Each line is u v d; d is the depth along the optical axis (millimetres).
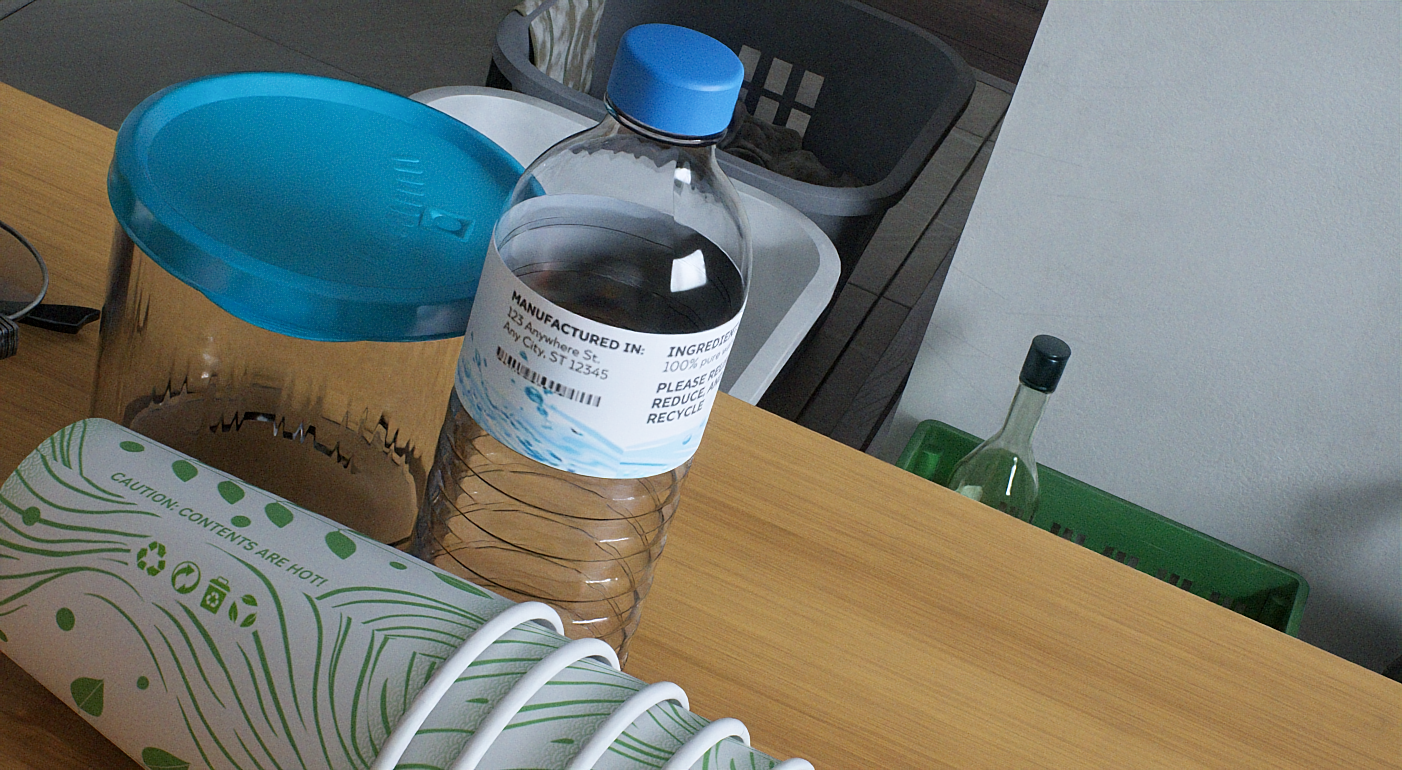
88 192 806
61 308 741
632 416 584
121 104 2714
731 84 565
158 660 559
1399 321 2157
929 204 3017
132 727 567
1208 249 2183
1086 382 2266
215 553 565
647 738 542
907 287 2844
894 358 2708
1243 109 2126
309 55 2913
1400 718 763
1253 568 2249
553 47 2550
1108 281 2222
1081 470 2302
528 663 551
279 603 557
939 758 691
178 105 669
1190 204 2173
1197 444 2257
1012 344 2273
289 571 562
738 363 2338
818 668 709
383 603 557
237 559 564
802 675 705
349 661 547
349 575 563
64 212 793
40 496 578
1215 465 2260
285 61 2884
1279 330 2193
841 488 783
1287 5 2081
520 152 2361
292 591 558
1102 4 2127
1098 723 722
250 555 565
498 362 586
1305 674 768
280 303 615
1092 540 2286
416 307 621
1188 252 2190
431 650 548
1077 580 777
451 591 566
